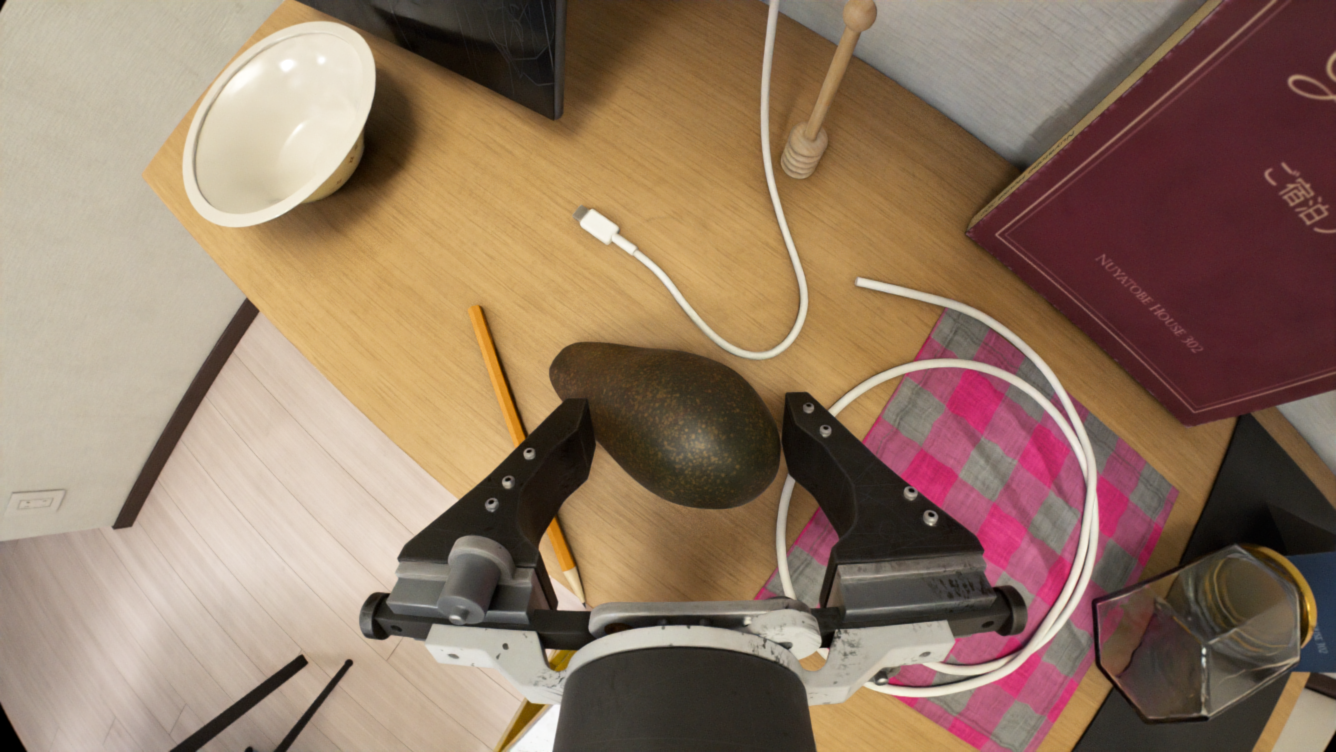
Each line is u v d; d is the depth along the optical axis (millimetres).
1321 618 172
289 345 1064
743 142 257
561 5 175
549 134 259
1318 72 97
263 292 249
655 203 252
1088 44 179
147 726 920
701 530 229
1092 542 219
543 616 114
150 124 630
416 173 257
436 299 246
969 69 235
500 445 235
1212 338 184
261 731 929
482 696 948
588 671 87
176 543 995
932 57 245
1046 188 196
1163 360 211
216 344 1008
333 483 1017
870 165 254
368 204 255
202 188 209
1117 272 199
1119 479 227
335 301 247
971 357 238
